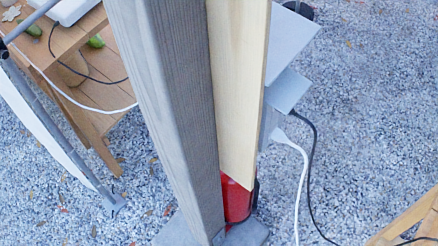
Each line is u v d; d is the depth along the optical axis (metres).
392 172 1.635
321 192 1.602
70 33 1.030
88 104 1.502
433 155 1.678
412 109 1.817
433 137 1.721
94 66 1.609
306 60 1.987
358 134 1.744
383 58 1.998
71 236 1.502
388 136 1.754
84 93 1.534
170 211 1.575
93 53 1.651
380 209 1.547
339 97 1.878
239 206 1.191
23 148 1.740
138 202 1.591
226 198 1.125
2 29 1.068
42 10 0.762
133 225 1.537
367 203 1.565
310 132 1.762
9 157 1.712
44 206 1.593
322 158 1.687
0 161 1.706
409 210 1.051
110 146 1.739
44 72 0.966
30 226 1.526
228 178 1.059
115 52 1.648
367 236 1.484
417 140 1.738
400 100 1.845
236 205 1.176
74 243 1.490
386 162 1.662
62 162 1.408
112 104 1.499
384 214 1.532
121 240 1.518
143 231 1.526
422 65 1.971
